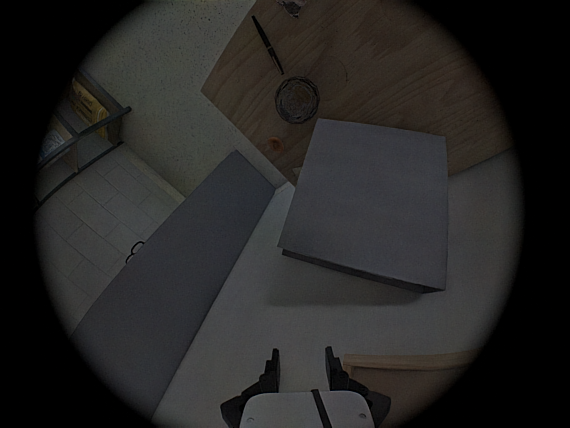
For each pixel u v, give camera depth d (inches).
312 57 17.21
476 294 11.92
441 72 14.53
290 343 21.09
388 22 13.69
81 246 59.00
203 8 40.07
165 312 36.09
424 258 13.09
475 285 12.33
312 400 6.03
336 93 18.55
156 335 33.71
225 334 31.28
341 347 16.79
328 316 20.09
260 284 34.20
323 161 17.53
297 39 16.61
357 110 18.90
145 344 32.09
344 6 13.95
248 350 24.93
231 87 21.34
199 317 39.55
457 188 18.52
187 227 44.75
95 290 57.52
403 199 14.99
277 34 16.80
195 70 50.59
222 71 20.47
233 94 21.80
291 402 6.01
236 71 20.06
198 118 60.17
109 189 70.35
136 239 70.90
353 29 14.85
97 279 58.97
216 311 39.25
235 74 20.30
